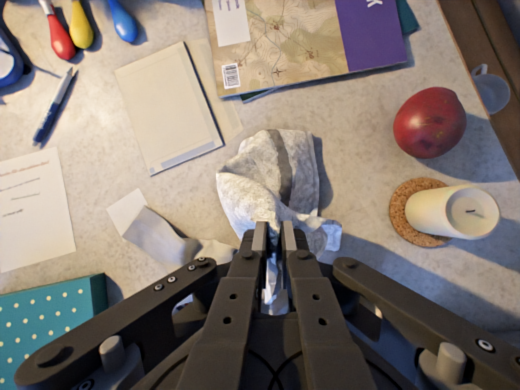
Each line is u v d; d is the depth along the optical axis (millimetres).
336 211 326
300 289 73
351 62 336
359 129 335
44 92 380
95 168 361
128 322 69
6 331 317
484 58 610
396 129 298
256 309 82
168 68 363
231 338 57
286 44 347
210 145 346
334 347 52
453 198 246
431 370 61
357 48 337
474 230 242
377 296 77
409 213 302
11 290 351
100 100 372
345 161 332
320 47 342
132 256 342
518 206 309
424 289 307
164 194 348
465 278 305
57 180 363
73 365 59
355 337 64
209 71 362
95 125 368
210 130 347
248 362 57
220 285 76
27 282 350
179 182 348
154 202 348
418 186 316
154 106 359
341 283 90
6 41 377
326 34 343
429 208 262
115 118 367
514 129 586
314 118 342
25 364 59
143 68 367
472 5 626
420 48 340
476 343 60
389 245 316
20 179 368
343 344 54
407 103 293
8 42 379
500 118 592
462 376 58
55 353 59
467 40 618
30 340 313
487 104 592
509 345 60
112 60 377
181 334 87
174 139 351
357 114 338
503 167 315
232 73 348
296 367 56
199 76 362
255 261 98
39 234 356
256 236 121
